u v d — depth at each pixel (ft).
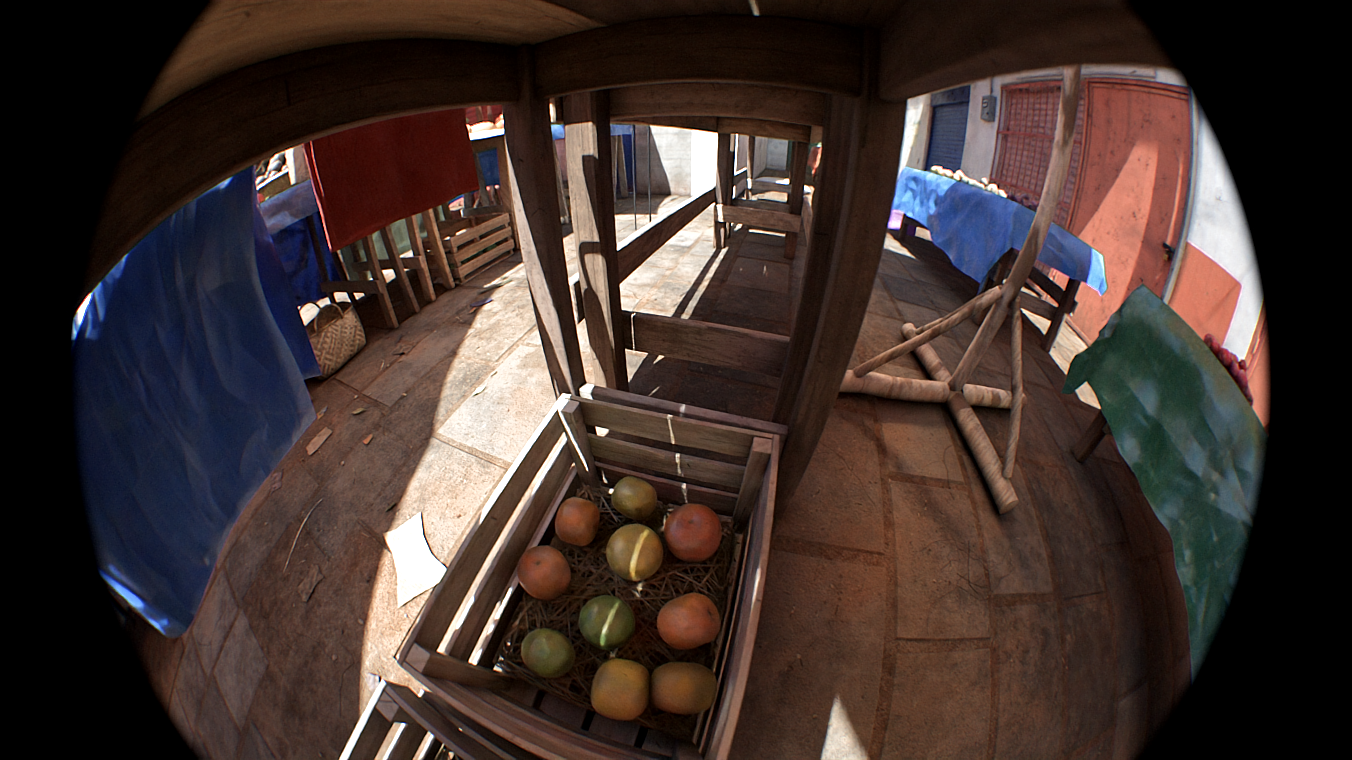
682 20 0.688
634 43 0.773
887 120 0.693
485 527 1.179
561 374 1.804
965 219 4.106
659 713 1.050
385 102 0.487
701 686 0.883
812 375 1.345
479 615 1.129
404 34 0.391
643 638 1.199
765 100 1.274
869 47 0.561
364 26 0.254
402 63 0.459
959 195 4.208
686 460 1.755
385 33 0.336
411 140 0.778
